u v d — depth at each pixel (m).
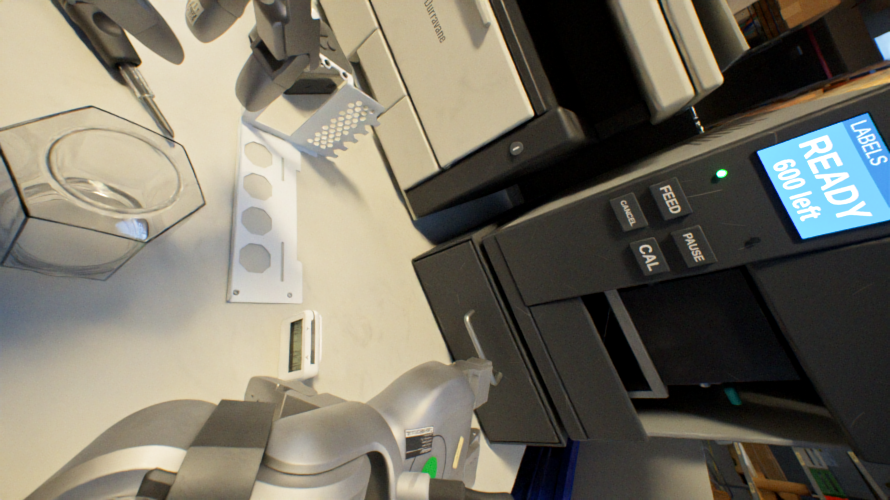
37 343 0.222
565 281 0.388
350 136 0.418
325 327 0.365
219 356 0.285
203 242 0.304
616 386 0.390
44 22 0.283
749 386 0.410
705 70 0.368
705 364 0.353
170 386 0.257
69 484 0.105
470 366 0.258
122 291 0.256
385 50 0.492
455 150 0.466
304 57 0.214
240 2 0.228
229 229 0.324
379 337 0.417
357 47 0.517
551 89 0.479
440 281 0.484
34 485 0.207
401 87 0.491
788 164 0.284
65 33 0.290
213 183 0.329
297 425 0.138
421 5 0.450
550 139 0.406
